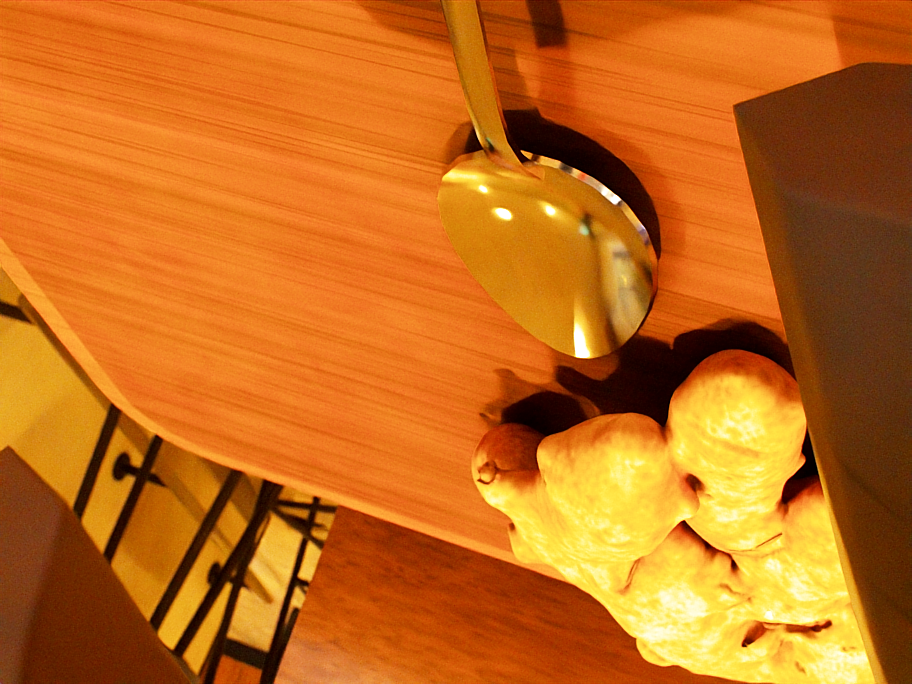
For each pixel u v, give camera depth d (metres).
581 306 0.237
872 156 0.078
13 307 1.974
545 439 0.249
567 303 0.238
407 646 0.531
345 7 0.193
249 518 3.254
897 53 0.158
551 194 0.210
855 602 0.123
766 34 0.164
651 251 0.204
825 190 0.076
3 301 2.073
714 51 0.171
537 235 0.225
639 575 0.275
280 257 0.278
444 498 0.376
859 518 0.094
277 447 0.396
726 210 0.200
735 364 0.221
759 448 0.223
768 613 0.277
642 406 0.272
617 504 0.236
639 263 0.212
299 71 0.213
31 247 0.330
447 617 0.534
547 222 0.220
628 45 0.176
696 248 0.212
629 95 0.185
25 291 0.362
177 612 2.996
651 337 0.244
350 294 0.280
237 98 0.228
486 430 0.317
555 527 0.254
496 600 0.537
